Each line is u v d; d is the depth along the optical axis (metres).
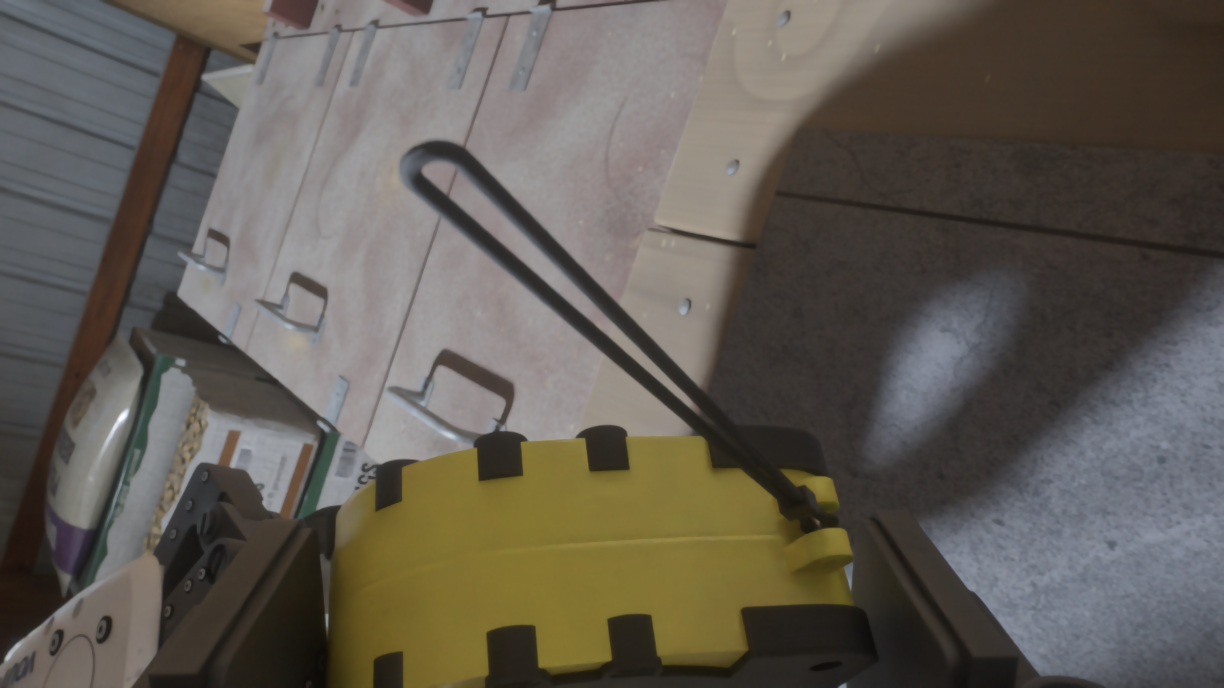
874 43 0.430
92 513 2.387
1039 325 0.336
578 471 0.127
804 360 0.412
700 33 0.722
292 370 1.167
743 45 0.498
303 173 1.317
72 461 2.394
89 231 2.768
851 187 0.416
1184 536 0.284
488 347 0.838
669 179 0.516
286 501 2.183
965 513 0.339
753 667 0.121
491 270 0.867
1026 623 0.313
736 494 0.130
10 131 2.602
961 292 0.362
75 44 2.648
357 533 0.130
